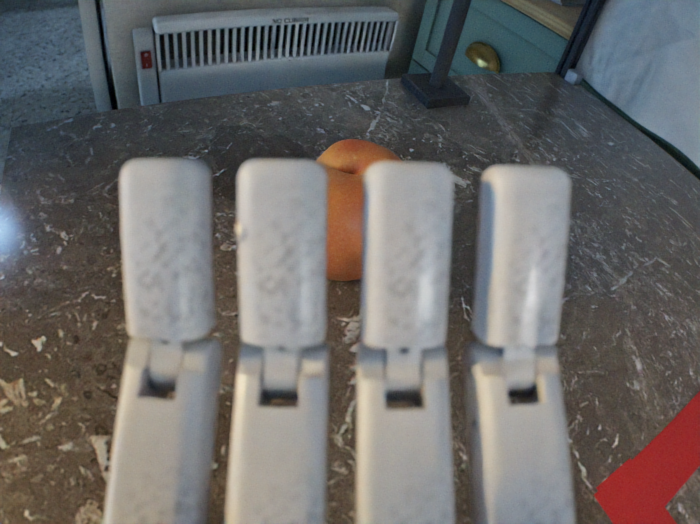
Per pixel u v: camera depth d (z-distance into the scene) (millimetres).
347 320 267
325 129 410
